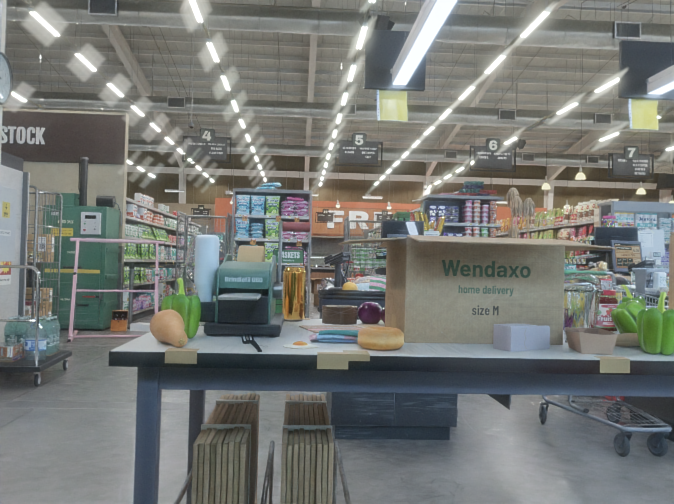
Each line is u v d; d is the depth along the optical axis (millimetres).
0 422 4023
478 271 1448
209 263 1476
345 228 9860
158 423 1262
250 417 1563
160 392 1273
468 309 1444
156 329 1290
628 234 6236
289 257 7537
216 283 1455
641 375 1306
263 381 1263
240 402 1715
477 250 1449
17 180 6290
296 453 1342
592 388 1300
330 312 1816
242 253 1633
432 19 3713
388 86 5075
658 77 5050
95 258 9075
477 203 9487
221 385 1258
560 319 1463
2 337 6059
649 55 5222
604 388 1301
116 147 9806
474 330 1445
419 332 1433
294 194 9465
